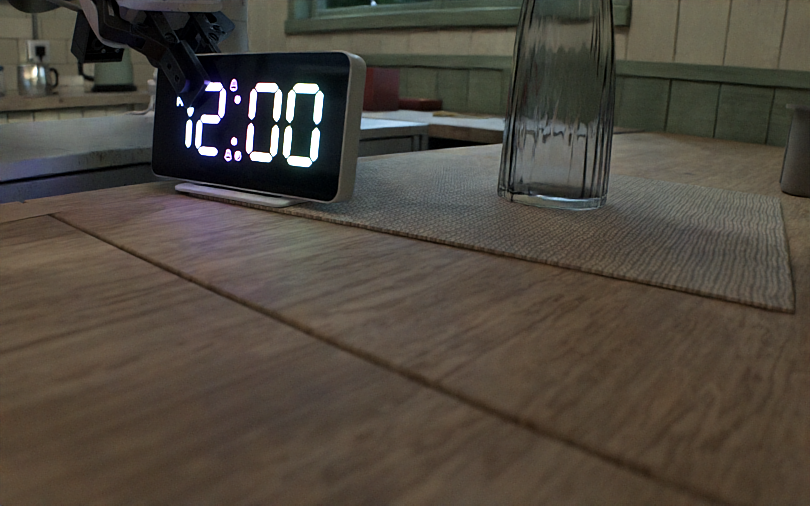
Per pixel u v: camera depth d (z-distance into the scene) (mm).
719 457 143
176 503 122
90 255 288
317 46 2131
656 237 353
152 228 342
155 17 415
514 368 189
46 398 158
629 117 1464
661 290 267
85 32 476
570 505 126
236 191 420
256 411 159
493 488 132
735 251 329
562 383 180
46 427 145
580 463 141
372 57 1965
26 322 207
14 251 290
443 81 1811
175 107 444
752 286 268
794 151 555
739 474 136
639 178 592
